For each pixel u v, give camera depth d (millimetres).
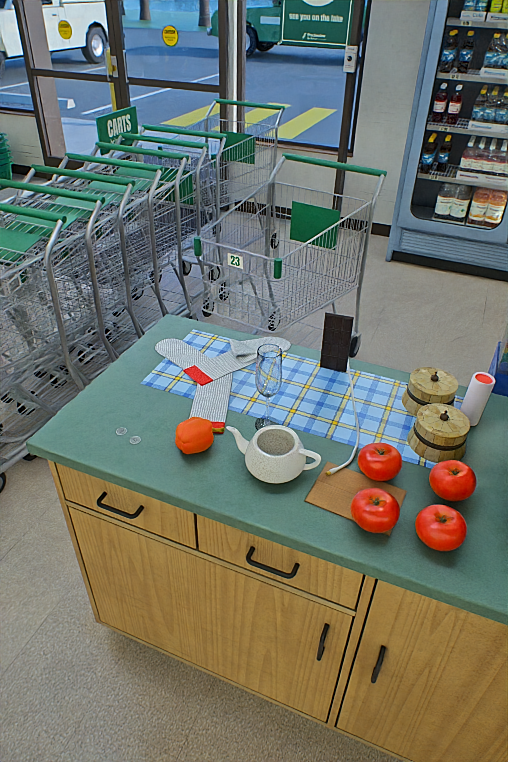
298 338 3265
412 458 1206
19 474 2339
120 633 1788
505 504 1107
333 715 1441
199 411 1314
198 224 2975
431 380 1313
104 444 1220
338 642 1228
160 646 1630
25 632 1781
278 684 1464
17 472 2348
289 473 1105
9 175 5358
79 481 1279
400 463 1115
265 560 1159
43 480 2315
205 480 1142
